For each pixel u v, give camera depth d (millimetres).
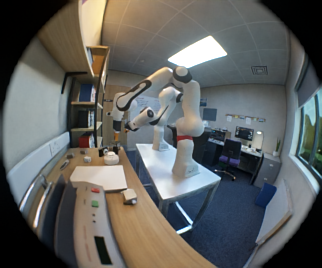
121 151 783
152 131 3422
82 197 159
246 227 537
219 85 2728
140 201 310
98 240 77
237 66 1369
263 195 794
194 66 1926
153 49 1418
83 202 147
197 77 2528
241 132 2126
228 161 1664
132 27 780
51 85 253
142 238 159
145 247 130
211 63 1616
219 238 533
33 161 127
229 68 1570
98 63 635
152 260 91
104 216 150
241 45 752
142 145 1179
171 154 982
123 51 1414
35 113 162
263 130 1665
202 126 490
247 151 1574
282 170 788
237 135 2231
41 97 188
